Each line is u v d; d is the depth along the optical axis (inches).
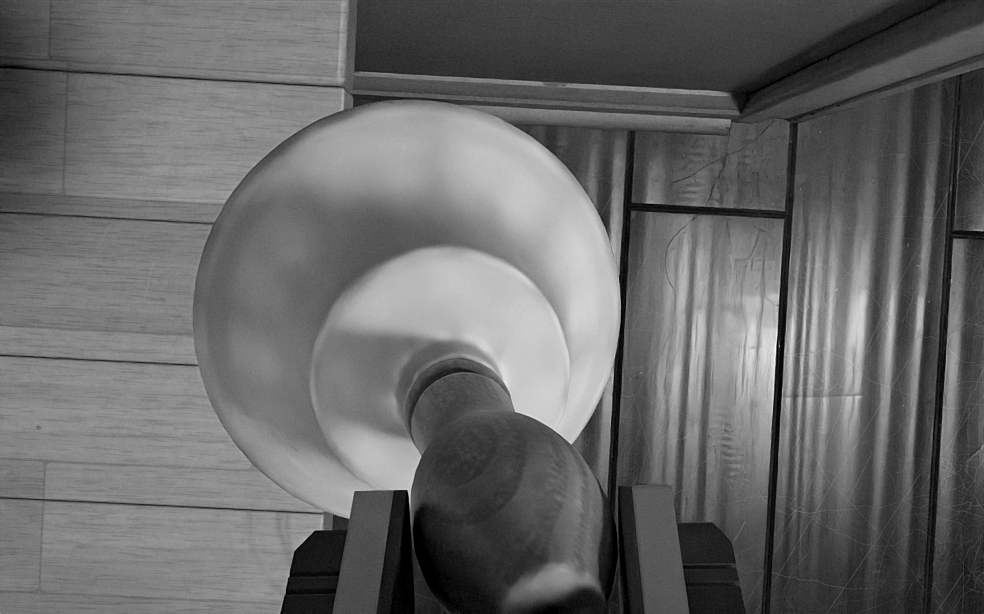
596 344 14.64
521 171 14.28
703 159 59.80
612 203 59.83
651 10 35.46
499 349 12.51
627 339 60.02
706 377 60.09
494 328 12.53
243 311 14.03
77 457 24.52
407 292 12.50
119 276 24.42
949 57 36.93
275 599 24.61
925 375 60.14
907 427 60.20
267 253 13.92
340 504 14.66
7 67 24.39
